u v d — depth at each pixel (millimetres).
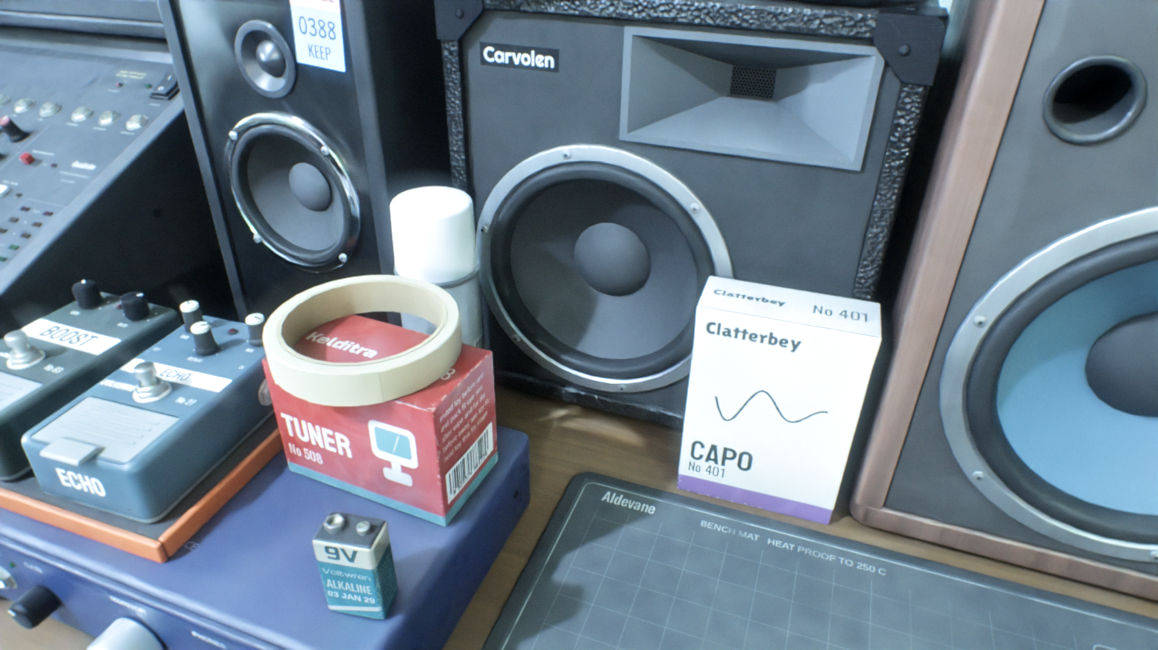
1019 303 343
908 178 513
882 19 349
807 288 435
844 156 391
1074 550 401
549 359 527
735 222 431
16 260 463
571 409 545
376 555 299
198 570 339
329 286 384
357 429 352
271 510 371
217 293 611
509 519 421
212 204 530
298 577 337
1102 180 311
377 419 343
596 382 521
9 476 369
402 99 458
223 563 343
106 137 545
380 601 311
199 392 378
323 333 379
